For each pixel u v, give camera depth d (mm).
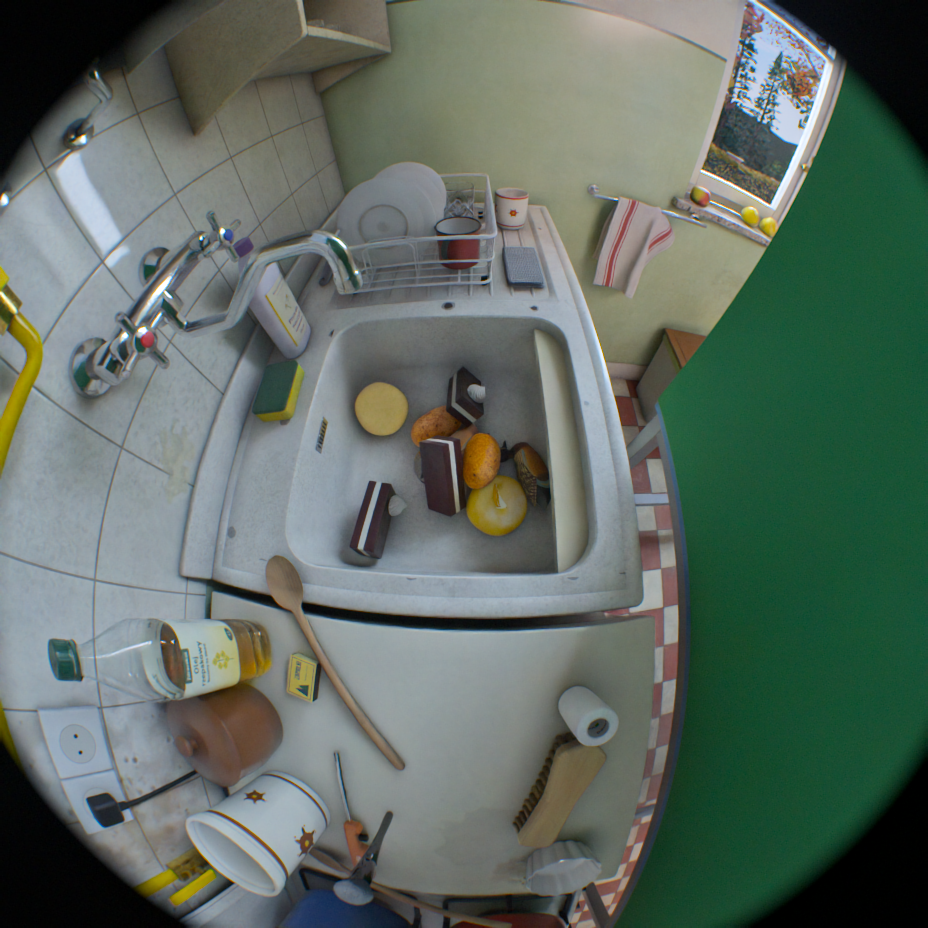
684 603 384
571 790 190
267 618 308
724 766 160
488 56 296
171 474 277
